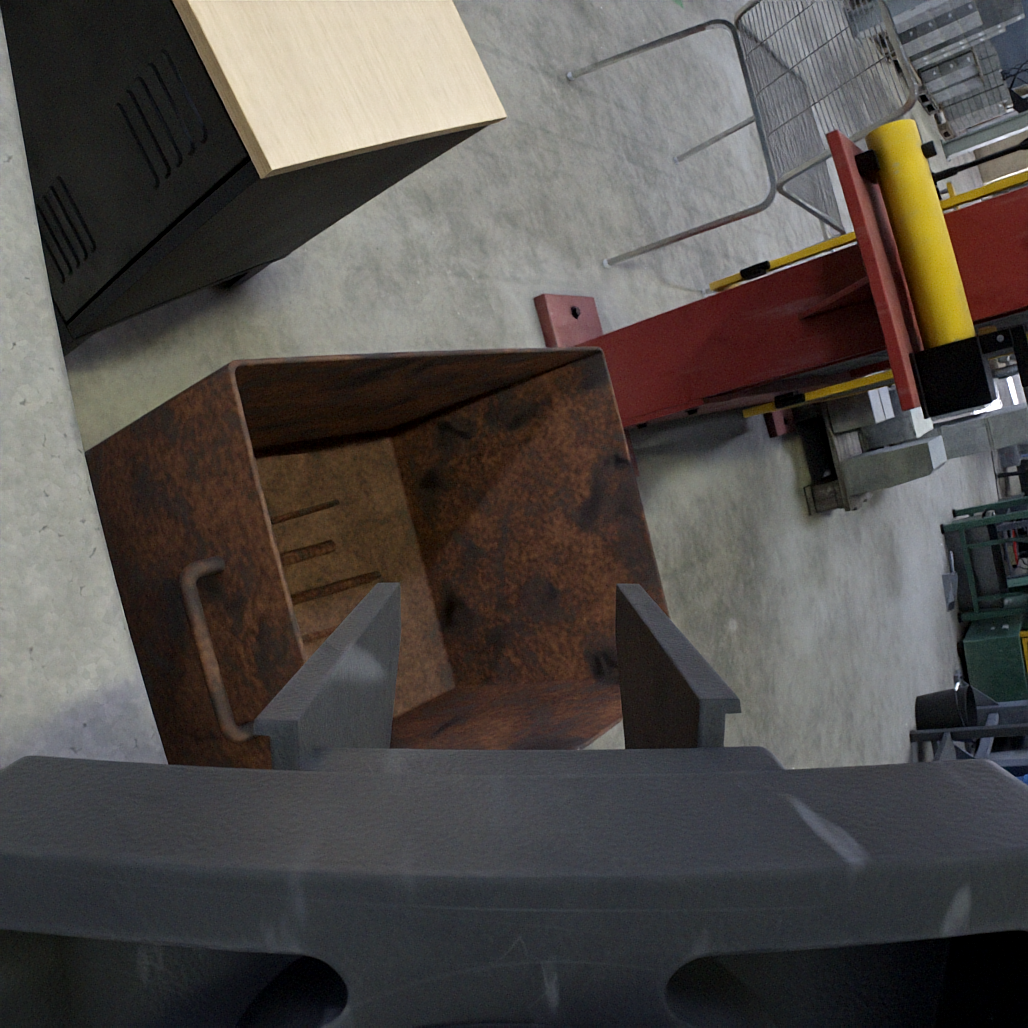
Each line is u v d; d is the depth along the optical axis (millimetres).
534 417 1124
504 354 889
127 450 731
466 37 793
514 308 1635
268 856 57
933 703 3435
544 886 55
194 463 661
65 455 235
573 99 2006
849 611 2946
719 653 2060
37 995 65
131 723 236
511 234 1675
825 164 2037
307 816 63
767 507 2477
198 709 735
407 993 56
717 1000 62
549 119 1890
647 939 55
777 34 3912
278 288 1182
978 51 9499
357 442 1245
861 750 2822
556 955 56
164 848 57
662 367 1576
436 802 67
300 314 1207
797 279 1385
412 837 60
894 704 3241
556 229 1817
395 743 1058
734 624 2156
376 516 1249
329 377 759
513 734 969
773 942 56
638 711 131
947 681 4114
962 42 7549
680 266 2306
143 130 612
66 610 227
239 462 620
